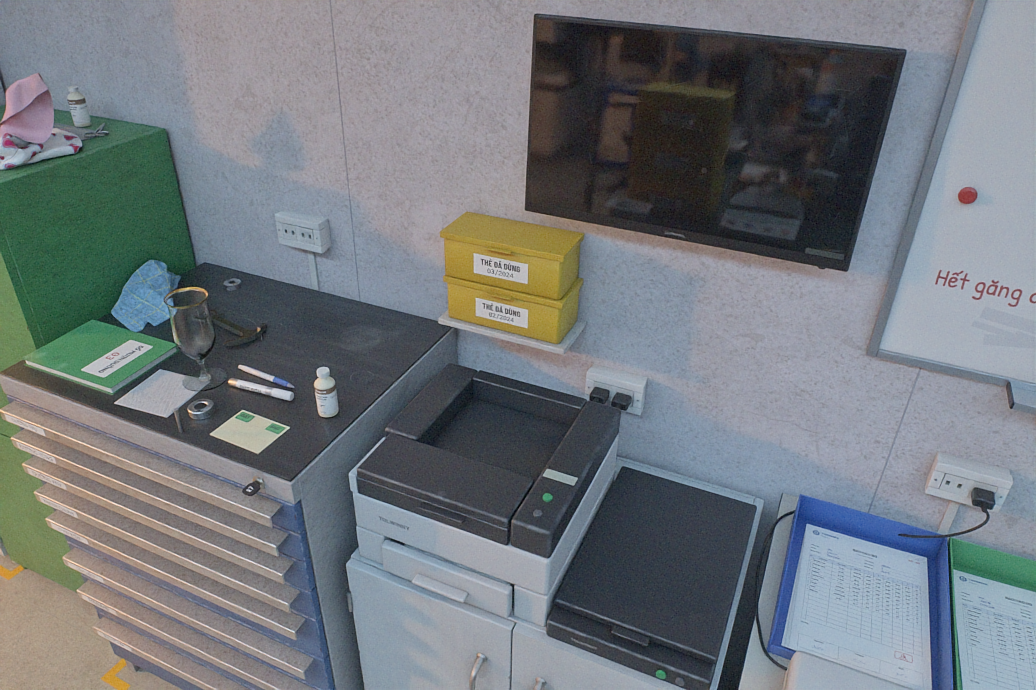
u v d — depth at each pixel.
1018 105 1.032
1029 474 1.286
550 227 1.435
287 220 1.664
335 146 1.563
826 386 1.365
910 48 1.063
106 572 1.629
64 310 1.595
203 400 1.365
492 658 1.316
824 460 1.440
